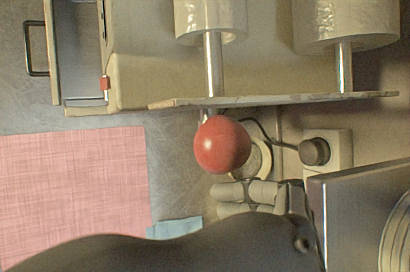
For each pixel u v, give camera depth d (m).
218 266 0.076
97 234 0.077
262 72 0.318
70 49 0.512
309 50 0.297
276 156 0.669
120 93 0.258
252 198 0.176
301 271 0.088
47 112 0.540
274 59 0.323
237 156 0.175
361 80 0.457
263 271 0.080
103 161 0.584
